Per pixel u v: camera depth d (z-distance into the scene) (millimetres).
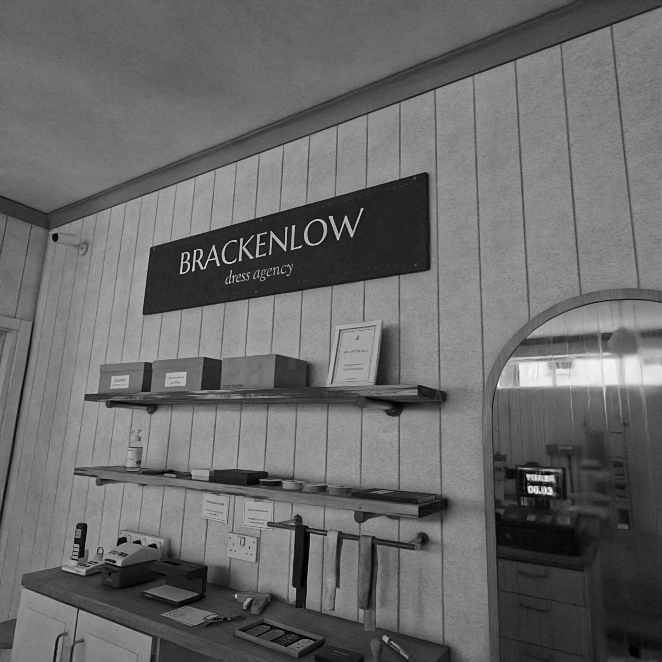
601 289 1335
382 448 1590
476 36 1614
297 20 1574
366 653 1298
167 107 2021
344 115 1949
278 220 2019
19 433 2836
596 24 1476
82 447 2477
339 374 1613
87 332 2662
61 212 3009
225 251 2156
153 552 1866
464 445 1450
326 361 1776
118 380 2078
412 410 1560
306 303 1880
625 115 1391
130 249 2598
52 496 2533
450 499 1441
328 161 1964
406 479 1525
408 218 1684
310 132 2036
